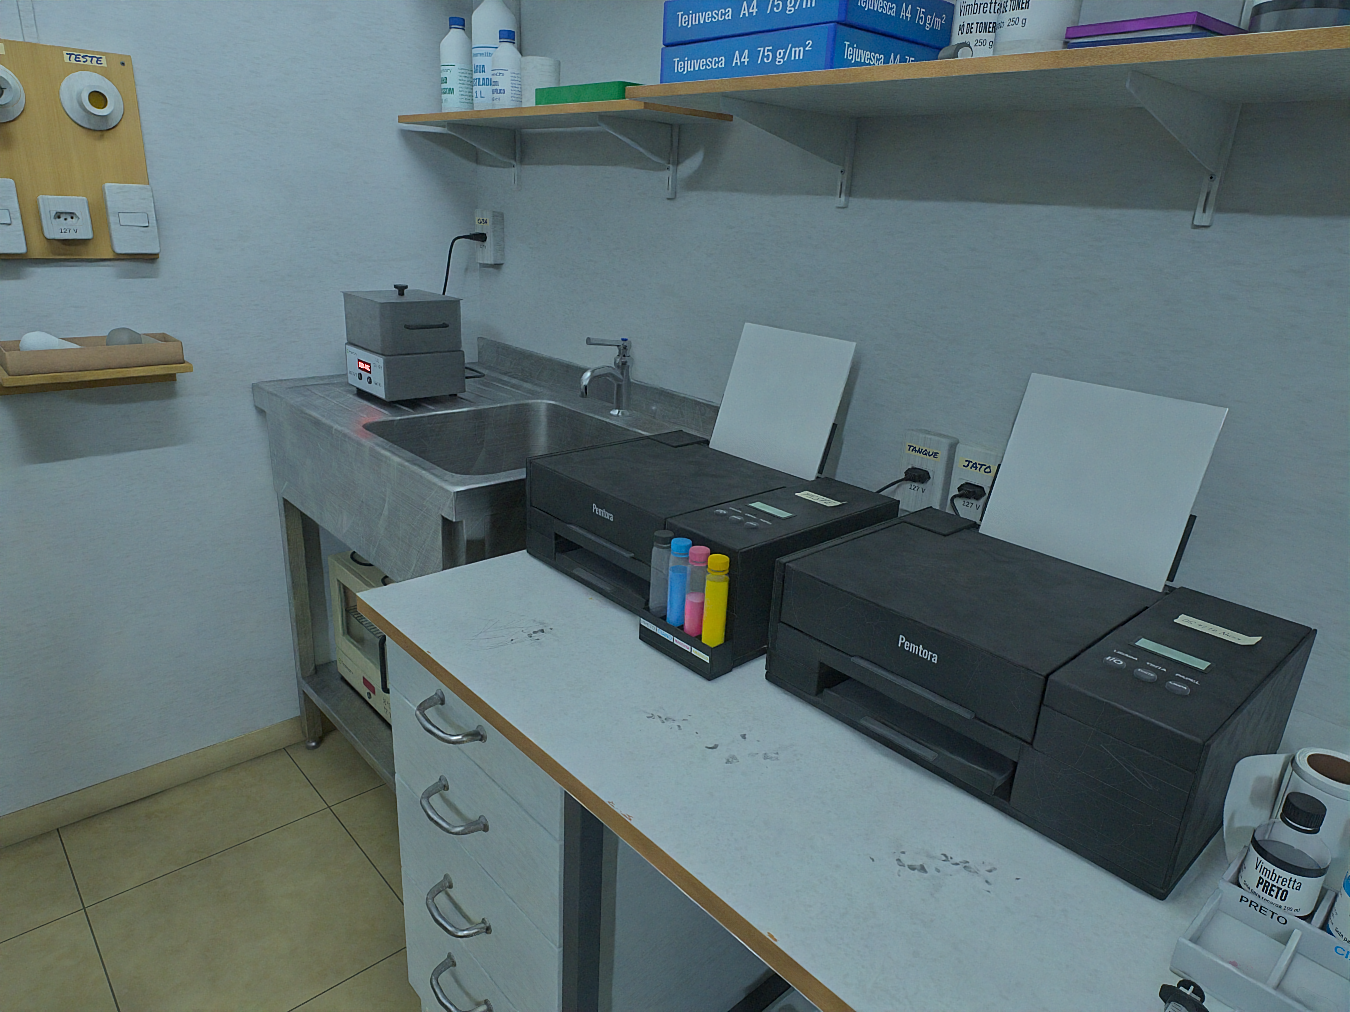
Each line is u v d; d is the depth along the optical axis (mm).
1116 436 957
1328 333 885
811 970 604
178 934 1547
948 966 613
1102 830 700
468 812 1051
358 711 1881
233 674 1945
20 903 1594
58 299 1542
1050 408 1011
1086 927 653
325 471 1584
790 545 987
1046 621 805
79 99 1447
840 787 797
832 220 1305
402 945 1549
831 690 888
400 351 1660
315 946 1538
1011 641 763
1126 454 948
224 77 1618
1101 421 970
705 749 841
